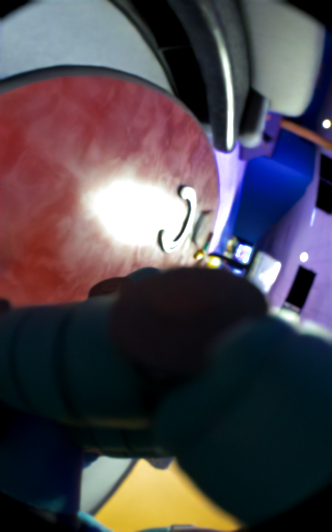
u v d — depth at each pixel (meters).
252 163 6.575
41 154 0.080
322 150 3.966
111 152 0.129
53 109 0.068
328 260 2.839
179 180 0.266
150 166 0.185
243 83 0.583
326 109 2.989
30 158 0.075
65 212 0.119
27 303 0.114
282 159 5.392
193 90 0.900
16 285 0.101
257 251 1.262
